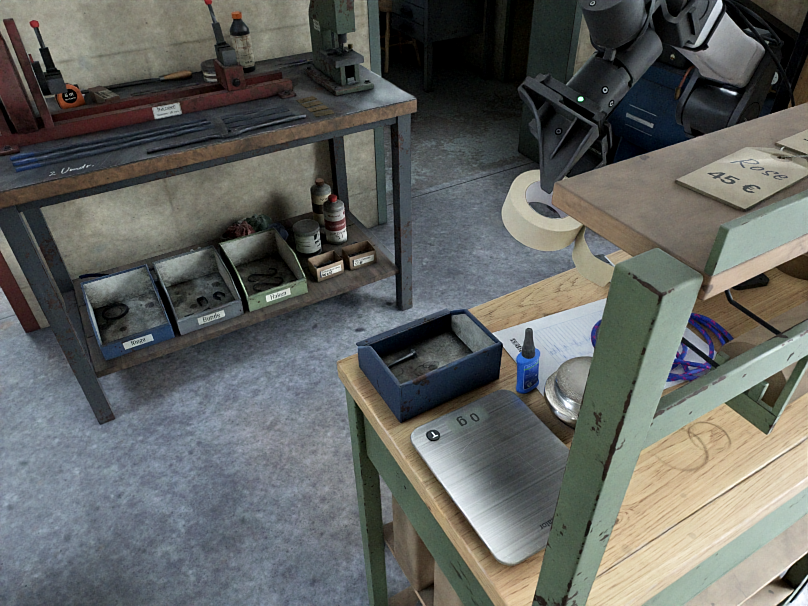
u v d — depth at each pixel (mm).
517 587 663
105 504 1776
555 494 732
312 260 2299
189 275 2273
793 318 704
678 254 348
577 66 3067
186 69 2150
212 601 1552
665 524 719
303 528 1708
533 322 1006
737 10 701
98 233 2307
